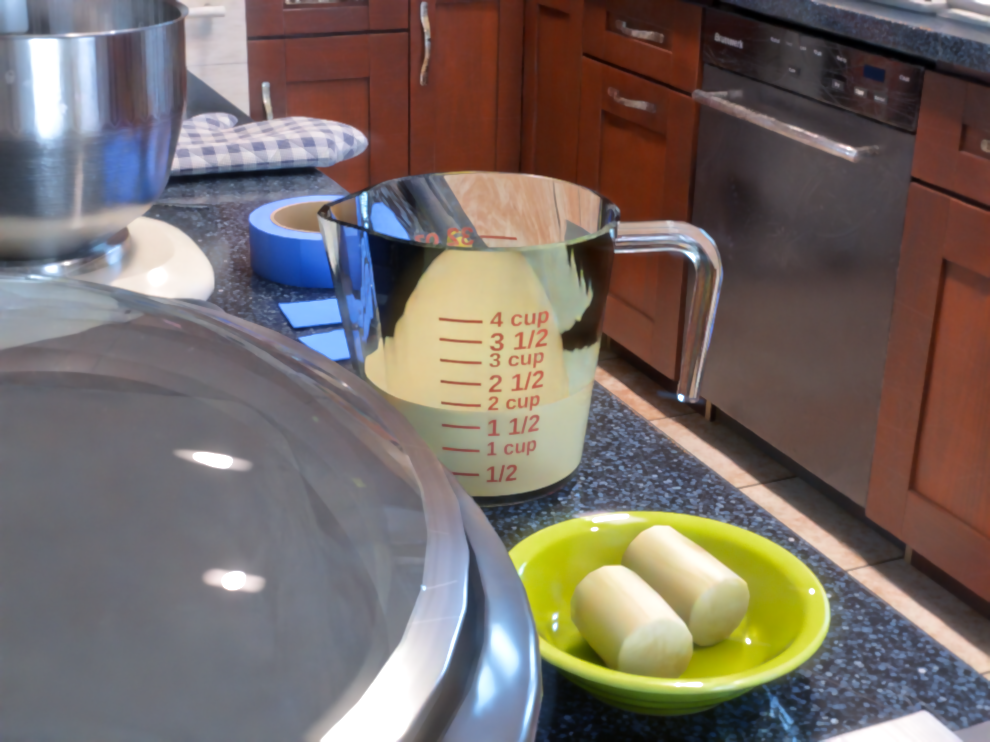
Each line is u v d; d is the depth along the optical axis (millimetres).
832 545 2569
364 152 3294
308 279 1019
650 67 2868
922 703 585
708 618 589
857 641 625
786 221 2544
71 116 846
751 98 2586
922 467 2311
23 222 871
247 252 1092
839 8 2280
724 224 2722
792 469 2816
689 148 2781
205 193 1235
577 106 3164
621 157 3039
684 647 562
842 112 2363
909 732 526
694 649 598
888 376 2342
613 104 3021
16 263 911
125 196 901
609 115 3060
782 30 2470
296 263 1016
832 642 624
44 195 864
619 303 3120
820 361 2513
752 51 2556
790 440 2628
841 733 565
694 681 535
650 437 809
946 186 2158
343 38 3169
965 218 2132
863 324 2392
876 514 2421
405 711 254
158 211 1183
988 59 2005
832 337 2472
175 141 934
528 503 734
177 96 914
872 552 2550
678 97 2790
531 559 619
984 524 2200
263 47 3101
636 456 787
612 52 2994
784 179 2532
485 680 273
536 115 3368
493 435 706
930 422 2279
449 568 298
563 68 3216
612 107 3027
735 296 2723
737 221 2681
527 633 294
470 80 3343
